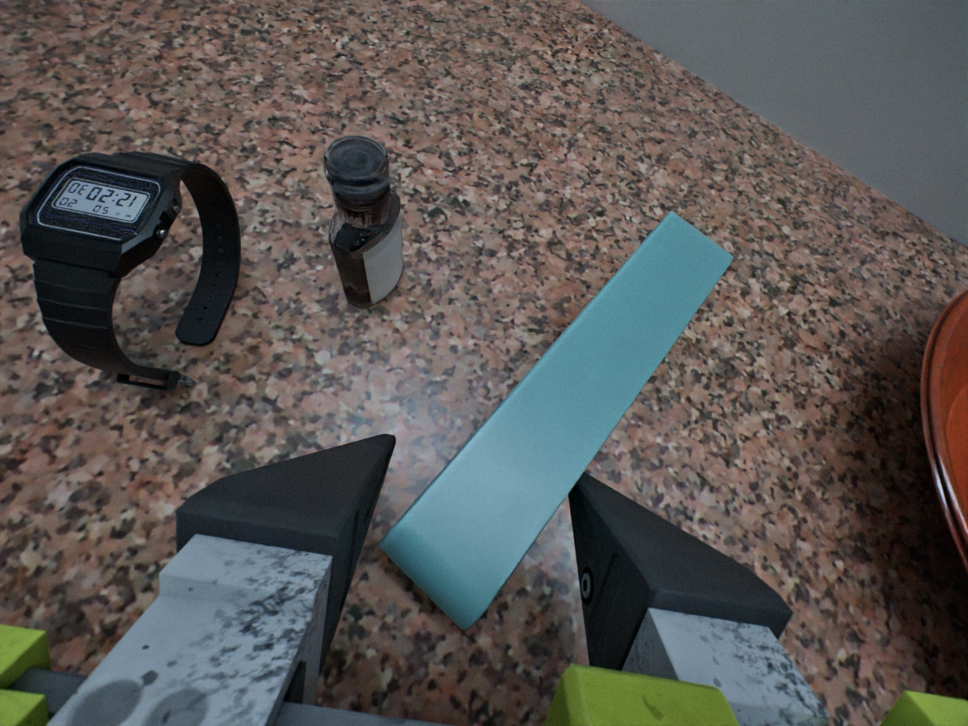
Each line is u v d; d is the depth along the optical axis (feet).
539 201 0.768
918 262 0.875
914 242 0.897
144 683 0.167
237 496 0.240
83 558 0.460
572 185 0.797
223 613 0.200
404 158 0.754
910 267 0.864
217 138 0.704
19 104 0.667
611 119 0.890
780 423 0.670
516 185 0.773
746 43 0.904
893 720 0.224
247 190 0.675
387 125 0.778
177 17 0.796
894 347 0.773
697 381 0.675
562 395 0.404
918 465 0.683
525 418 0.389
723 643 0.226
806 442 0.665
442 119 0.808
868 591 0.589
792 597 0.568
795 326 0.753
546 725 0.186
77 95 0.691
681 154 0.883
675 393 0.660
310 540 0.225
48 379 0.522
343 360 0.593
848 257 0.845
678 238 0.509
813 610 0.566
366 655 0.468
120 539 0.471
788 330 0.747
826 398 0.704
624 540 0.286
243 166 0.691
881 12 0.757
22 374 0.519
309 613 0.206
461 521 0.346
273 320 0.599
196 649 0.183
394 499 0.534
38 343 0.536
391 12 0.906
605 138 0.863
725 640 0.228
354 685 0.456
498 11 0.971
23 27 0.727
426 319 0.639
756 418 0.667
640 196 0.815
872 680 0.544
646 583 0.244
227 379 0.557
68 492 0.480
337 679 0.455
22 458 0.486
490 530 0.347
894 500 0.651
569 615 0.516
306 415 0.556
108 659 0.173
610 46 0.991
